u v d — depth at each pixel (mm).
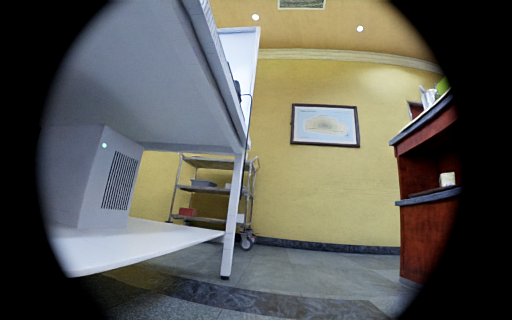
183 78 554
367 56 2686
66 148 527
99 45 427
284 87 2752
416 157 1107
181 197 2485
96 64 500
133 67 514
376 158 2291
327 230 2141
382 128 2387
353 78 2652
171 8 298
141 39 415
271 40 2735
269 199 2329
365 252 2009
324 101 2605
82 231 427
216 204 2398
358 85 2609
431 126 828
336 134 2439
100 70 527
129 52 457
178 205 2459
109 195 560
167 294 650
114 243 383
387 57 2626
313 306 674
